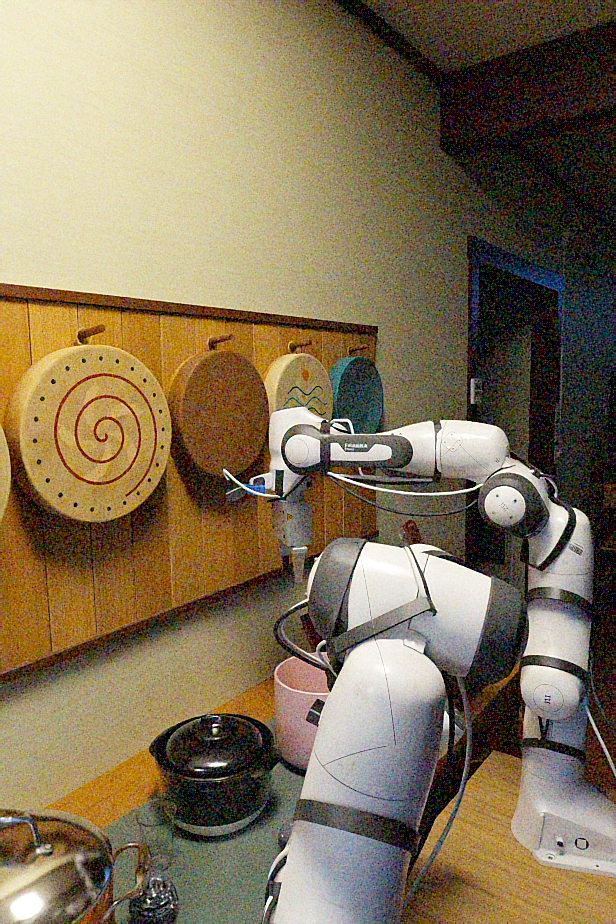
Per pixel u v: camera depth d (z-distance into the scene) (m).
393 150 2.122
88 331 1.168
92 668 1.289
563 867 1.108
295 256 1.736
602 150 3.177
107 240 1.257
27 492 1.112
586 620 1.097
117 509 1.219
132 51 1.274
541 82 2.154
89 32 1.194
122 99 1.263
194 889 1.004
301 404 1.675
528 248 3.269
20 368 1.110
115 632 1.298
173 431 1.361
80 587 1.235
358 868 0.525
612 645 3.805
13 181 1.096
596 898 1.041
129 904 0.928
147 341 1.329
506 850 1.157
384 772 0.517
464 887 1.073
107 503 1.200
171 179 1.376
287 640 0.876
